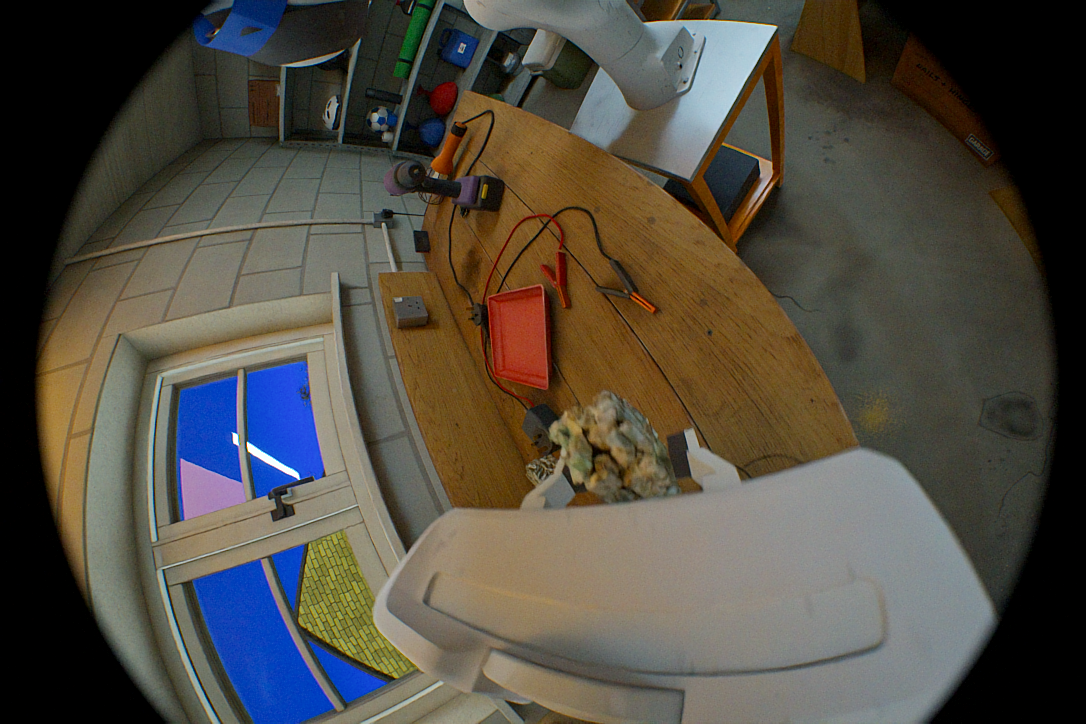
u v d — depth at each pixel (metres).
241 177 0.497
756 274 0.741
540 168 0.342
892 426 0.429
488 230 0.491
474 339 0.643
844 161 0.343
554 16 0.137
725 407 0.238
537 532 0.085
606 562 0.062
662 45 0.179
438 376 0.588
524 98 1.258
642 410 0.322
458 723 0.235
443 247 0.689
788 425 0.188
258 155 0.601
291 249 0.545
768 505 0.050
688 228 0.220
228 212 0.423
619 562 0.061
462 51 0.809
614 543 0.067
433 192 0.393
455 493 0.467
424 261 0.847
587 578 0.060
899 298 0.356
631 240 0.273
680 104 0.268
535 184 0.360
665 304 0.265
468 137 0.473
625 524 0.072
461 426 0.553
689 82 0.230
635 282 0.286
